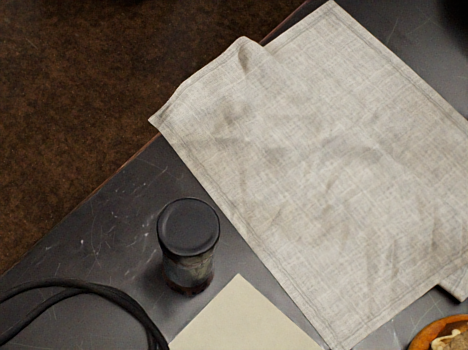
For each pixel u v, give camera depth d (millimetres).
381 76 661
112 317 579
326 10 691
